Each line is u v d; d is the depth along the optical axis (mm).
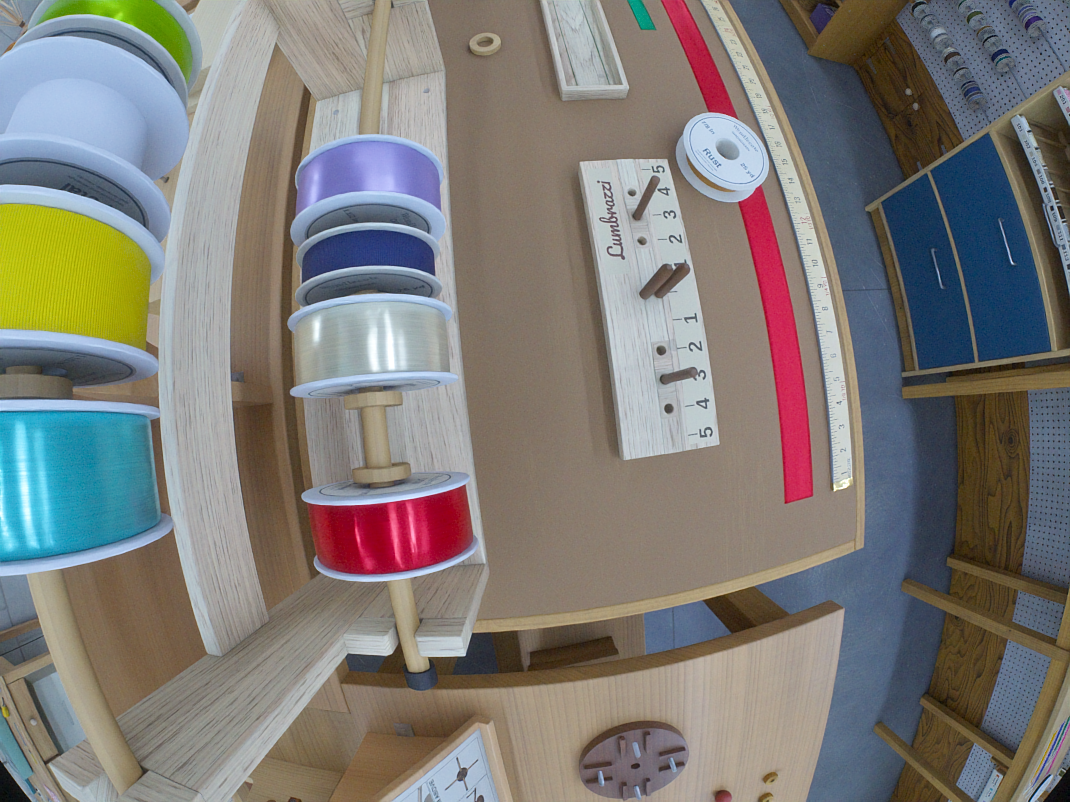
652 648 1221
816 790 1138
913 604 1215
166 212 117
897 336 1301
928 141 1138
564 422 382
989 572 962
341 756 497
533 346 387
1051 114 443
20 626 811
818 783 1142
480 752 360
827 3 1227
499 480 378
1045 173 498
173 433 182
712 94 410
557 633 952
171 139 122
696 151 371
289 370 443
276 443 419
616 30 417
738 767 385
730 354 387
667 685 399
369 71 266
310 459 364
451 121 405
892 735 1042
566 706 397
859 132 1372
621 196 374
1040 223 601
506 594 370
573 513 376
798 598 1229
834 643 400
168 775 73
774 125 403
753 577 370
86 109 72
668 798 382
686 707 396
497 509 376
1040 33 385
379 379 217
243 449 419
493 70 411
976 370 1141
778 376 385
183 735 99
